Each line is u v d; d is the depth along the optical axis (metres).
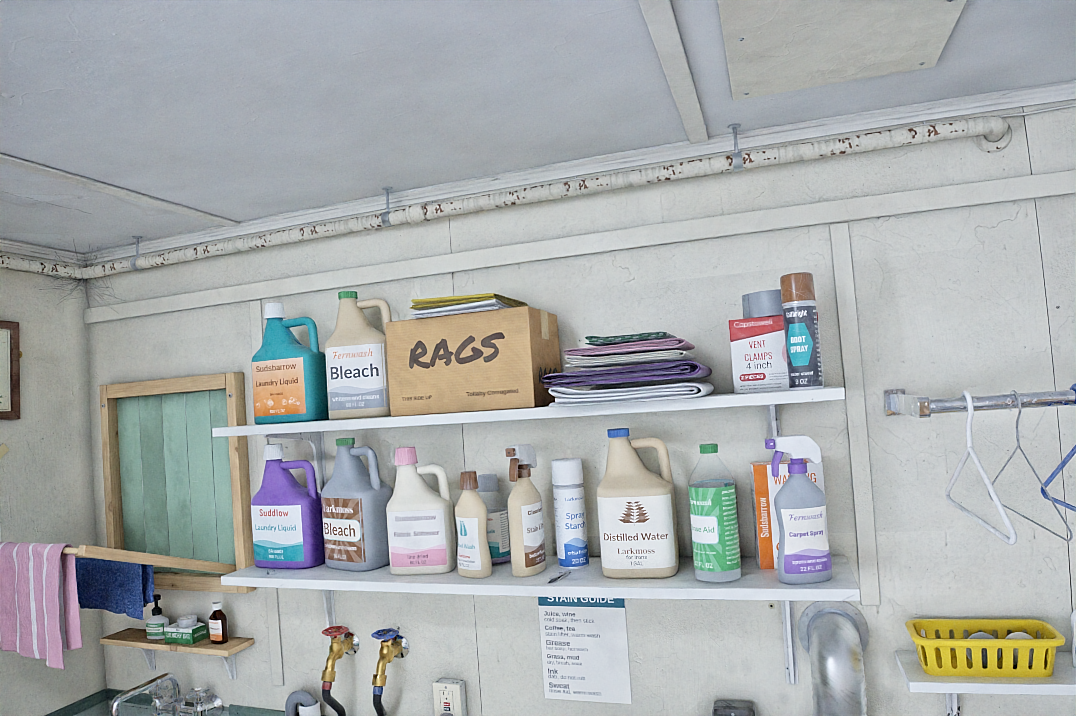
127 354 2.029
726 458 1.483
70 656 1.935
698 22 1.004
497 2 0.920
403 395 1.478
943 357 1.354
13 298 1.872
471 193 1.681
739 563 1.291
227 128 1.257
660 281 1.537
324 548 1.631
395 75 1.107
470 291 1.681
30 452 1.884
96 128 1.203
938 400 1.110
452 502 1.567
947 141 1.359
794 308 1.228
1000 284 1.324
